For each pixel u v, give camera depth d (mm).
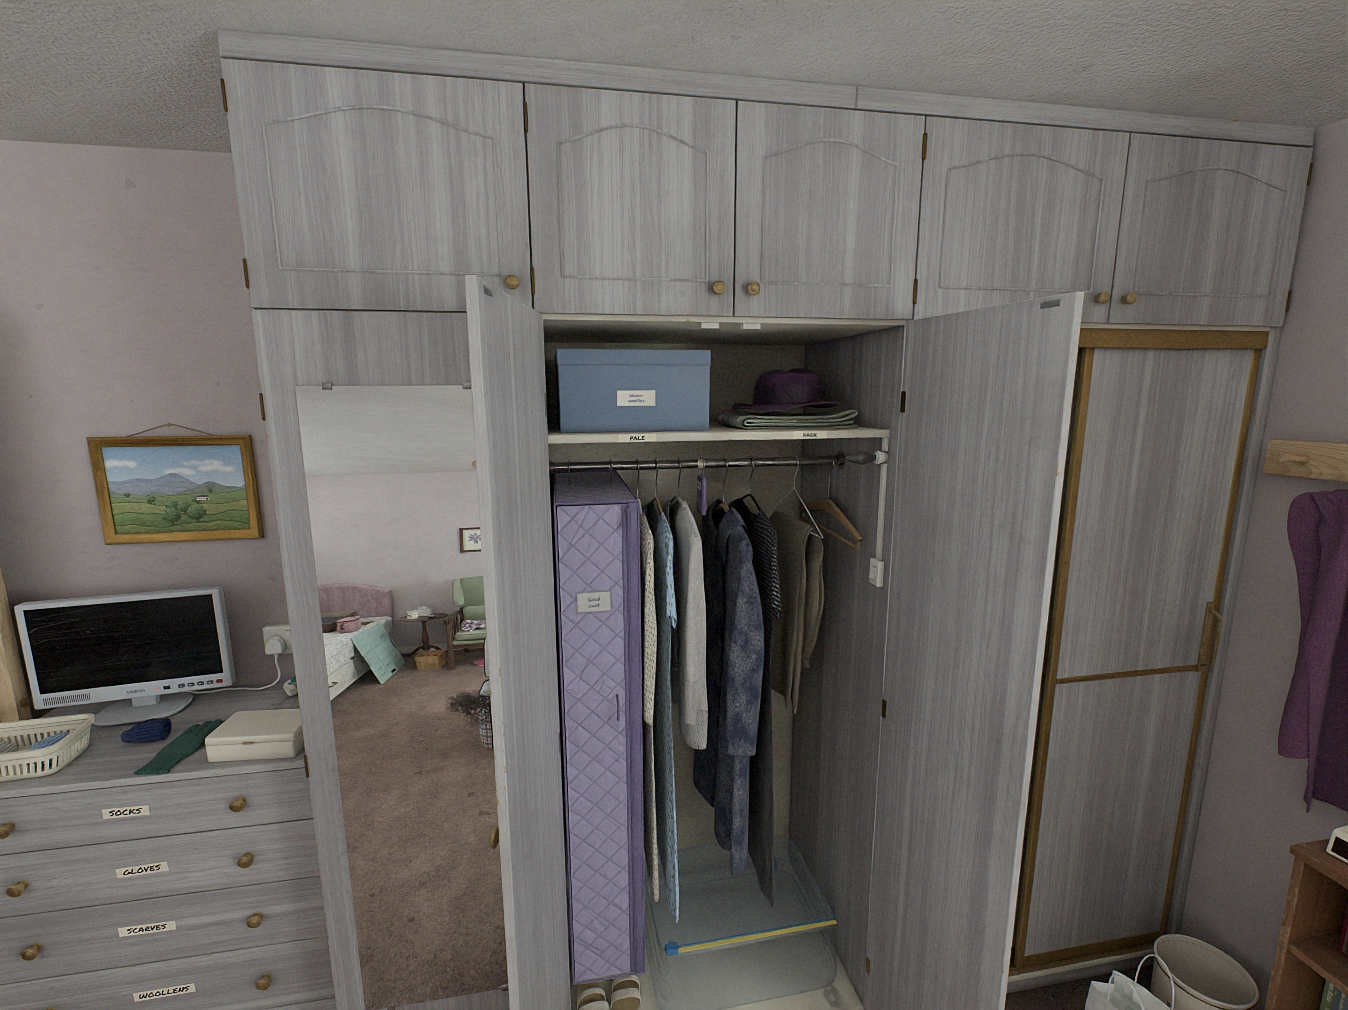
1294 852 1342
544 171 1191
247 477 1742
